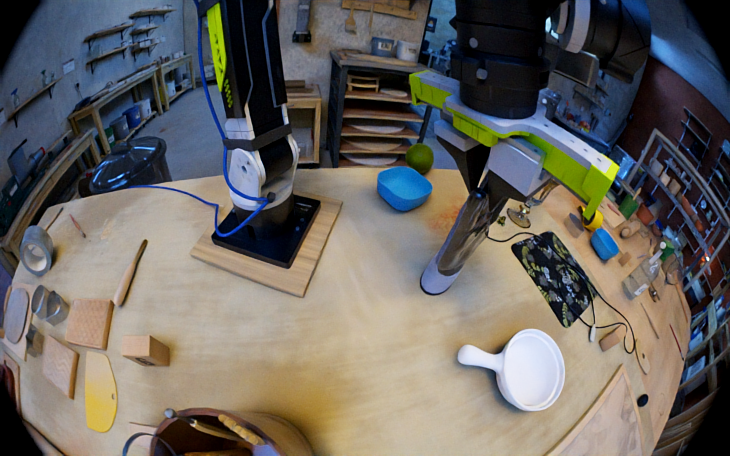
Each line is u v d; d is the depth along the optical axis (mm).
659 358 213
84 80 1067
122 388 154
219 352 240
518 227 491
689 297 1151
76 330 160
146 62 2308
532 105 112
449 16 4272
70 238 270
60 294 185
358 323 302
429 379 255
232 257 329
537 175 124
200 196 426
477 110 129
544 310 338
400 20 1435
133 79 1705
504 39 84
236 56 173
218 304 285
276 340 268
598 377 232
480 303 342
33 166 531
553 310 336
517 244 446
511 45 85
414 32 1525
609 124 2575
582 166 93
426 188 486
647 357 229
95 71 1207
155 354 185
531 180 125
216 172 1738
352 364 262
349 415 216
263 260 331
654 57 1161
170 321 248
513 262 412
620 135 2769
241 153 246
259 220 314
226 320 272
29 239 132
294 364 251
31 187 520
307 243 369
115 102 1843
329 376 247
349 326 297
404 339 292
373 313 315
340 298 324
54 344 115
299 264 340
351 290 336
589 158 88
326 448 184
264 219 315
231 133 244
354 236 408
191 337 242
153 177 811
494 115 122
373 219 443
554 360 235
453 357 278
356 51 1463
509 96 109
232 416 102
